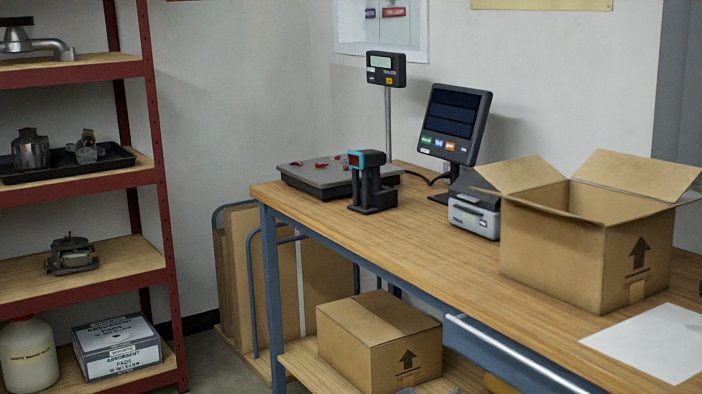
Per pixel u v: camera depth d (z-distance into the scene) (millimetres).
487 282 1739
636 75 1965
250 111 3423
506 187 1758
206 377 3122
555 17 2173
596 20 2047
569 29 2135
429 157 2838
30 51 2592
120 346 2906
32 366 2786
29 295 2619
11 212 2972
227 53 3301
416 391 2550
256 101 3427
